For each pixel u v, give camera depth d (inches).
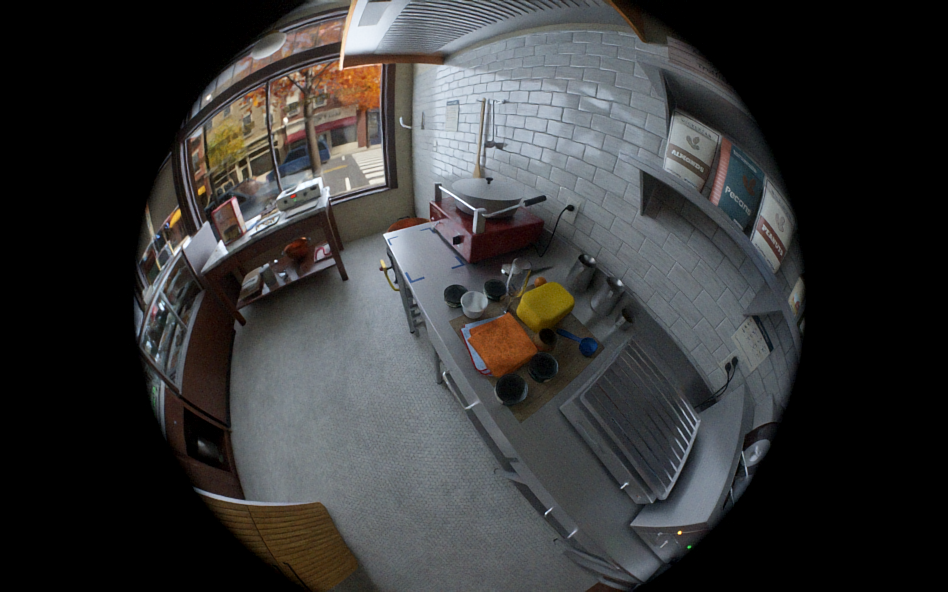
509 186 34.85
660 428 12.28
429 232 40.95
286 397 42.62
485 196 30.27
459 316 26.80
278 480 23.33
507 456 19.83
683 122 7.75
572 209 31.83
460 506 31.63
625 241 25.96
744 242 5.37
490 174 47.42
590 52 11.65
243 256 42.88
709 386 14.97
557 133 27.32
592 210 29.15
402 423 45.57
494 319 25.46
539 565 16.61
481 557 20.45
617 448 12.63
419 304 28.35
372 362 56.57
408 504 30.57
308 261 73.67
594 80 15.47
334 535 16.68
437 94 49.11
